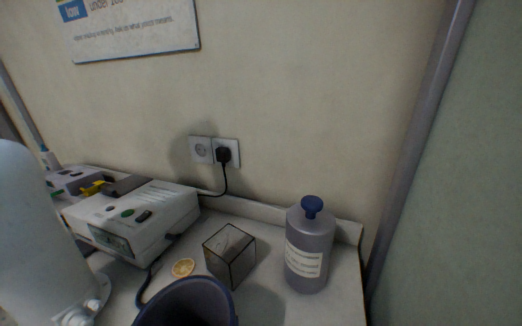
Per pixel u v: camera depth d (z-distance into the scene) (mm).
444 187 228
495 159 163
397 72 319
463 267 182
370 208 429
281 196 511
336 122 386
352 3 306
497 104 169
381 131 361
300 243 300
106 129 696
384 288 371
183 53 456
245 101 444
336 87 361
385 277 374
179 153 598
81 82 645
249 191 548
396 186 337
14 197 229
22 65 743
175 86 503
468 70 213
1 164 219
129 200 464
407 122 340
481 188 174
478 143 184
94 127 720
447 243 209
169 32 440
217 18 395
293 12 341
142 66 519
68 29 560
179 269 396
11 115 958
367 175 403
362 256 488
